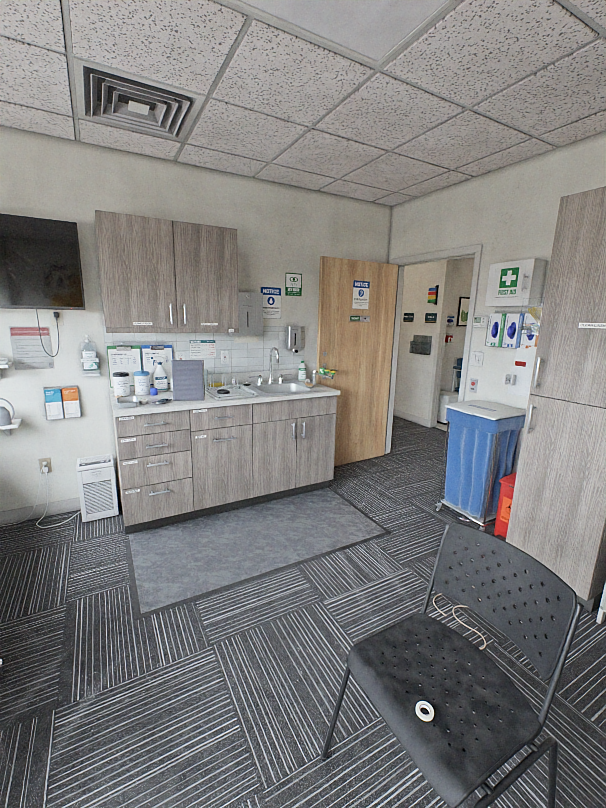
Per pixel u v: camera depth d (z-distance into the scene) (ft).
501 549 3.955
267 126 7.163
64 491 9.237
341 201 11.278
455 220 10.145
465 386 10.318
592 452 6.034
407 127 7.080
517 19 4.481
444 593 4.327
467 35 4.751
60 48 5.150
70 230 7.898
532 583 3.627
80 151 8.048
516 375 7.091
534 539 6.995
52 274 7.902
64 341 8.605
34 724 4.548
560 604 3.333
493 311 9.406
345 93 6.042
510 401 9.217
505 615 3.813
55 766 4.134
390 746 4.397
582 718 4.753
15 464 8.630
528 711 3.387
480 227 9.520
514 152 8.042
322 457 10.418
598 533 6.059
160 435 8.147
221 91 6.061
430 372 16.896
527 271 8.122
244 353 10.766
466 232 9.883
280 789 3.977
